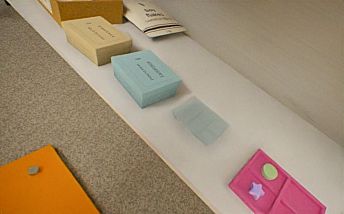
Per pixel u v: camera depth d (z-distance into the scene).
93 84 0.436
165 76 0.447
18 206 0.380
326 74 0.545
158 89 0.419
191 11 0.728
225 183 0.370
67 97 0.597
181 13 0.760
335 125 0.586
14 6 0.548
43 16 0.546
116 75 0.459
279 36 0.578
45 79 0.617
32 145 0.475
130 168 0.510
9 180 0.403
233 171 0.393
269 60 0.626
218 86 0.575
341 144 0.599
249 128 0.493
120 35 0.504
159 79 0.433
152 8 0.693
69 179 0.437
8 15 0.769
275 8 0.554
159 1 0.802
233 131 0.469
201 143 0.416
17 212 0.373
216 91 0.556
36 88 0.585
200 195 0.349
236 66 0.709
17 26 0.742
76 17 0.538
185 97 0.499
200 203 0.504
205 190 0.348
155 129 0.404
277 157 0.455
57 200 0.405
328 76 0.544
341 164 0.508
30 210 0.381
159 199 0.480
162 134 0.401
